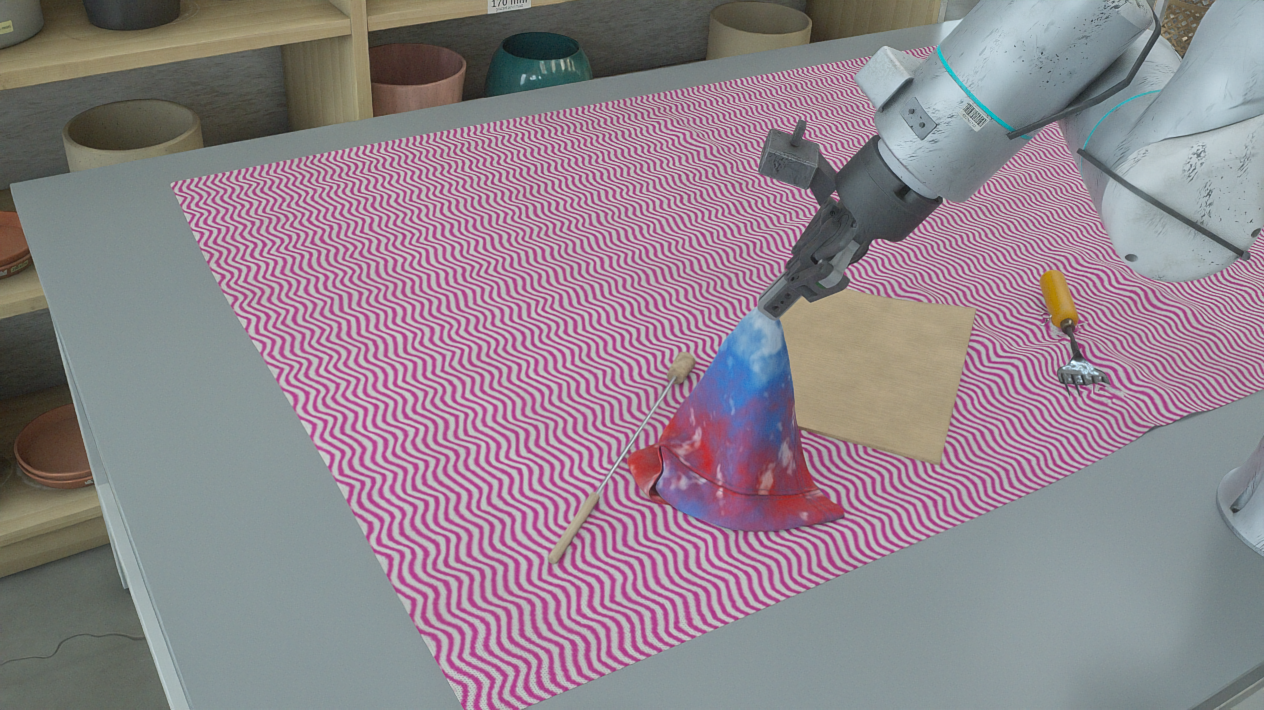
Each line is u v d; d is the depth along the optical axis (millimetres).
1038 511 1099
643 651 935
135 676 1753
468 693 891
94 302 1296
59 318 1267
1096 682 933
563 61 2052
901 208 906
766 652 942
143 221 1448
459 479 1090
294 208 1493
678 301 1363
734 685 913
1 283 1696
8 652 1772
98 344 1232
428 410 1171
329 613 949
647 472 1100
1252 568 1050
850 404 1212
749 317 1025
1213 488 1140
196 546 1001
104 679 1744
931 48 2109
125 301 1301
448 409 1174
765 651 943
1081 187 1675
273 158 1607
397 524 1037
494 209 1519
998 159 871
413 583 981
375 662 911
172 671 1472
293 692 883
